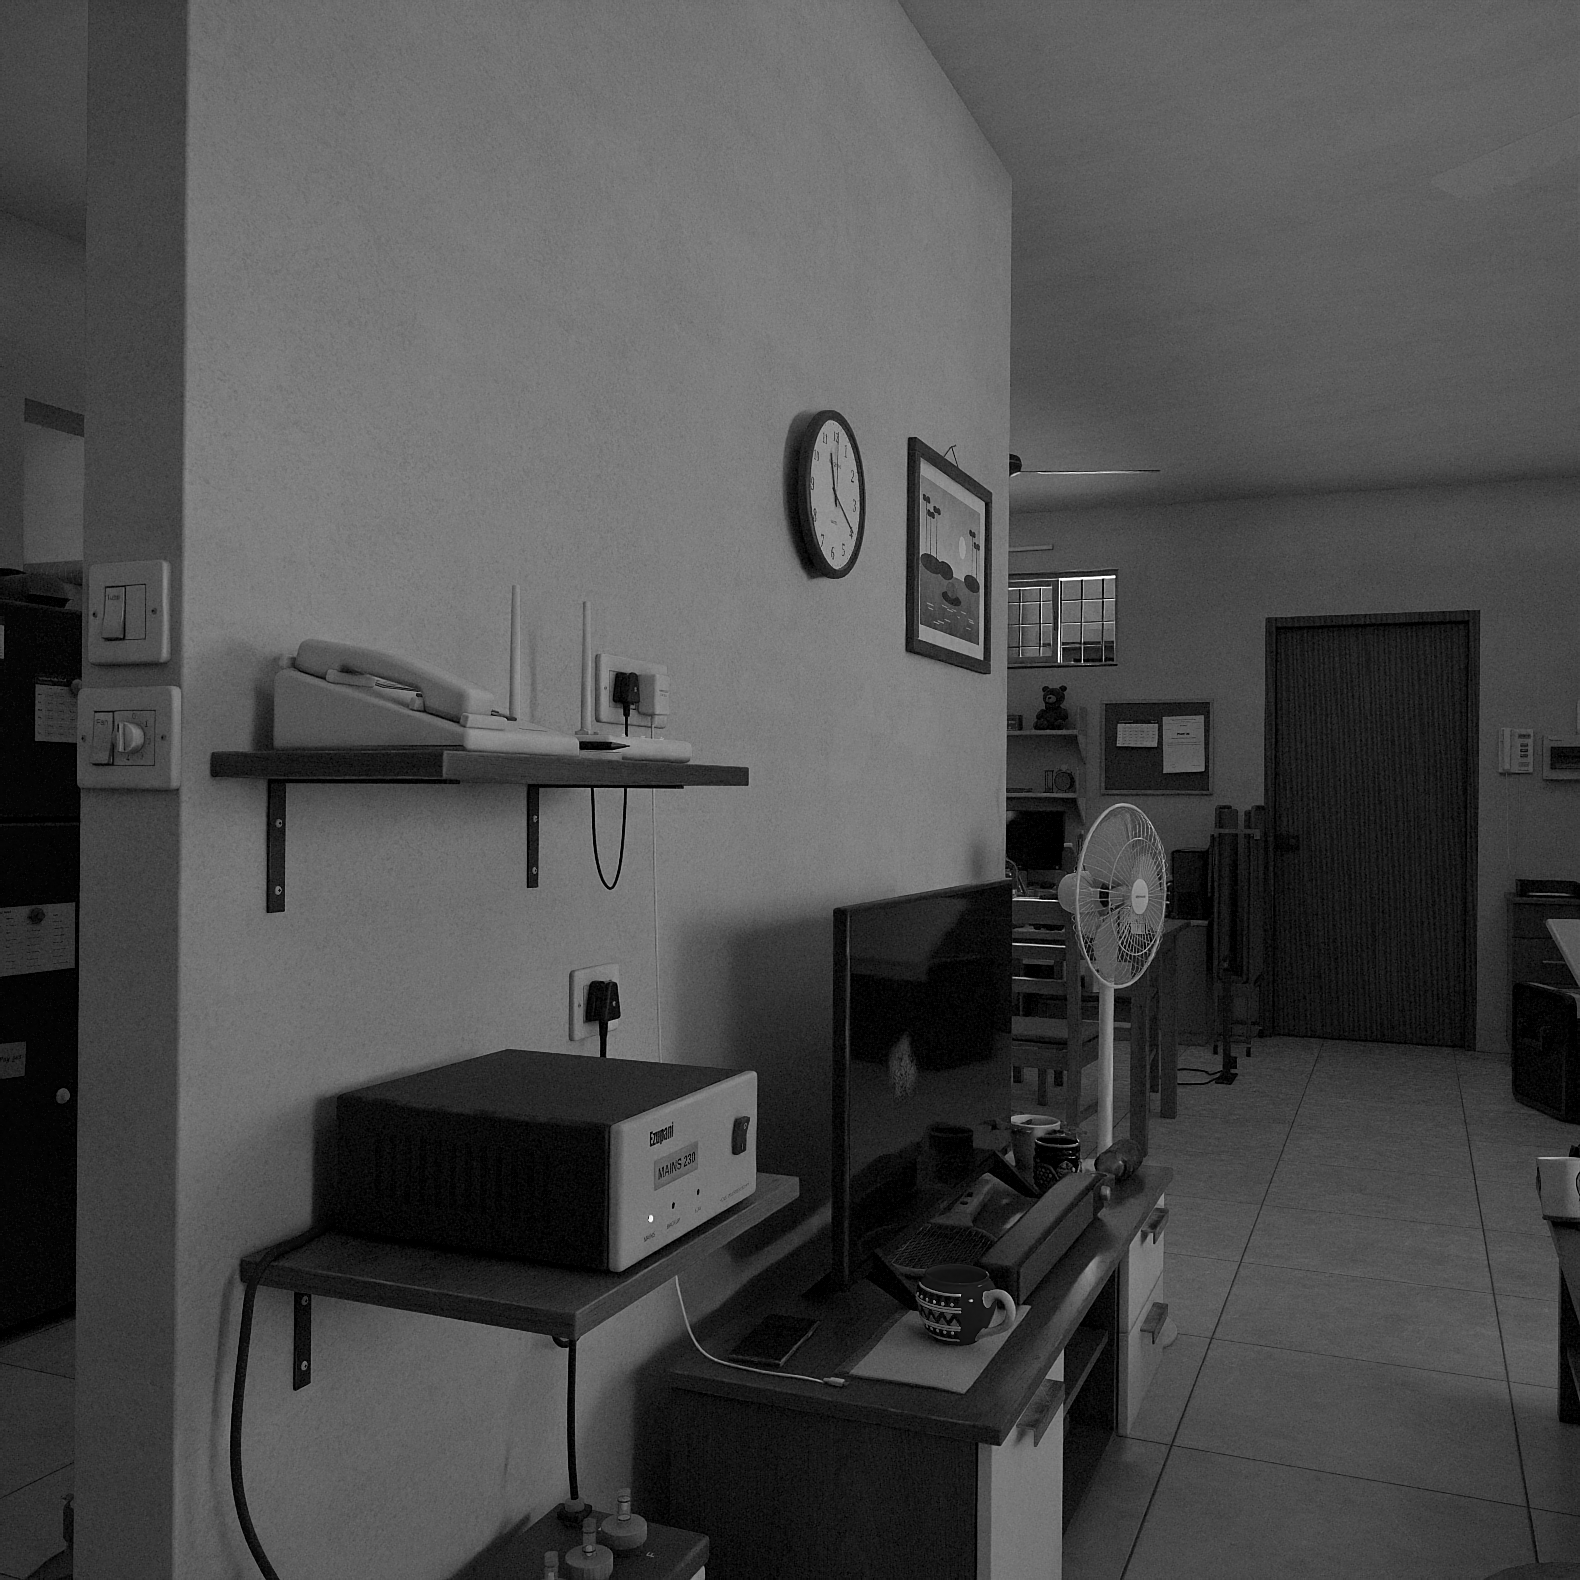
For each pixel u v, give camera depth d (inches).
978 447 135.98
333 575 55.06
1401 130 135.29
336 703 49.57
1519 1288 145.27
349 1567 56.39
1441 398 224.71
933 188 122.69
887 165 112.02
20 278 159.18
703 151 83.21
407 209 58.90
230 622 50.29
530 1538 64.40
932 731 123.75
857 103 105.93
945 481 125.40
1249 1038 275.10
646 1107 51.68
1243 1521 97.73
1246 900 276.90
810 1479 71.51
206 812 49.37
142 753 48.55
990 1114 106.09
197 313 48.81
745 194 88.45
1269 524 298.71
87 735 49.47
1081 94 128.97
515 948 66.46
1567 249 163.91
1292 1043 291.32
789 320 94.81
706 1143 54.56
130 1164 49.14
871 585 109.55
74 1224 132.57
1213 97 129.29
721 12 85.19
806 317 97.44
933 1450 69.12
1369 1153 200.58
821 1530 71.28
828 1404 70.53
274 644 52.24
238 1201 50.87
